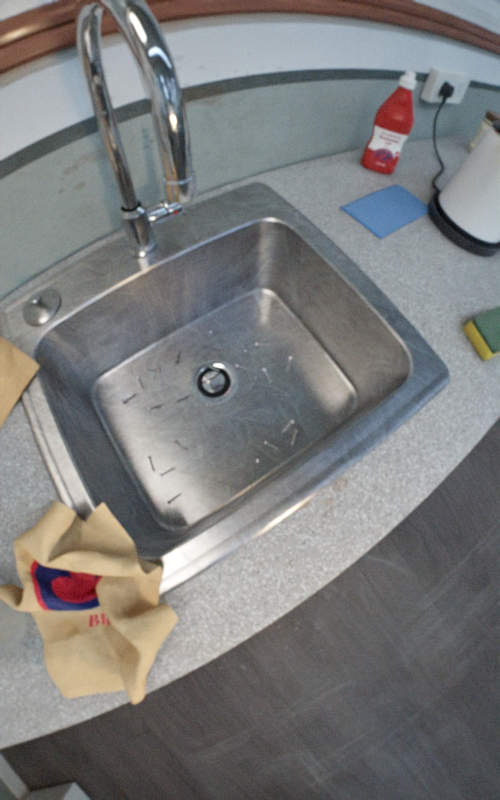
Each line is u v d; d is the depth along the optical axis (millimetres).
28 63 190
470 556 1138
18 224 355
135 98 301
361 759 836
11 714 234
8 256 384
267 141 478
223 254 504
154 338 579
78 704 252
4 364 350
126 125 330
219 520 334
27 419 359
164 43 113
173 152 169
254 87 366
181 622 296
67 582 279
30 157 289
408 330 417
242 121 417
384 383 472
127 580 292
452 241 494
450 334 422
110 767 792
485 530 1174
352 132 545
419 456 362
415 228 497
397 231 490
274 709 934
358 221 490
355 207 502
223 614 301
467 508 1208
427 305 437
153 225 410
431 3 276
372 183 537
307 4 245
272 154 512
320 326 565
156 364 576
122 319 488
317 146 543
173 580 307
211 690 958
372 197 516
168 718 904
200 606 303
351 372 556
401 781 775
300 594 310
